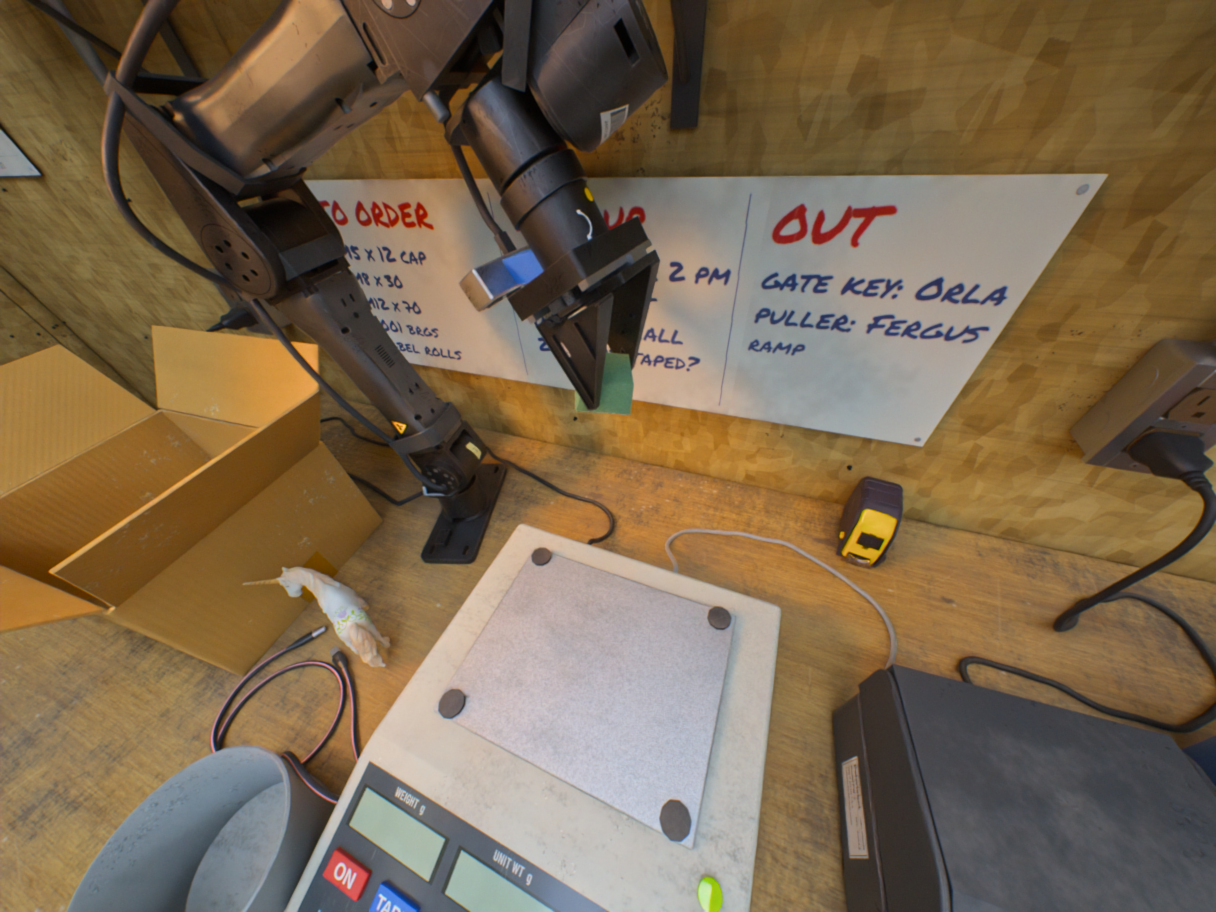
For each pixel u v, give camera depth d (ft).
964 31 0.859
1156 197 0.922
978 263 1.089
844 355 1.378
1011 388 1.294
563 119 0.725
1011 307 1.129
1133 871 0.663
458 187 1.450
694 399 1.722
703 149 1.152
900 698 0.892
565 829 0.883
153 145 0.879
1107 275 1.038
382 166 1.527
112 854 0.911
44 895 1.051
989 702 0.879
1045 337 1.172
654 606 1.220
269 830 1.110
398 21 0.659
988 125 0.936
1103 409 1.201
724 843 0.852
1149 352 1.100
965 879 0.658
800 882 0.990
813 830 1.056
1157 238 0.964
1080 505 1.477
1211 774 0.957
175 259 1.003
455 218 1.537
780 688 1.304
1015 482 1.504
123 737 1.311
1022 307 1.143
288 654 1.480
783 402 1.583
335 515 1.671
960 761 0.791
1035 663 1.314
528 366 1.930
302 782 1.033
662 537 1.763
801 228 1.175
